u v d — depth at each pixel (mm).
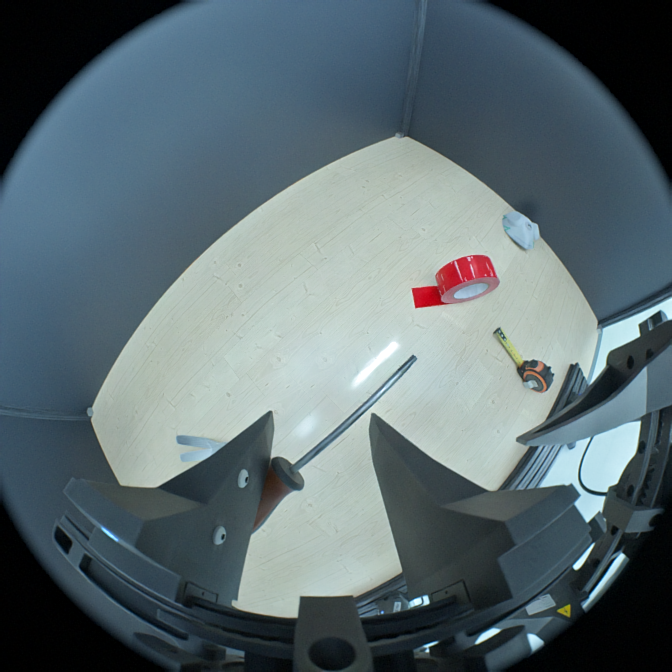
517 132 230
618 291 228
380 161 462
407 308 375
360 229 412
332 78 227
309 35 105
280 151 344
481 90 194
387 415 340
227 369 366
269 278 397
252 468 66
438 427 331
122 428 346
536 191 319
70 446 222
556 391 324
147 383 366
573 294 367
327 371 359
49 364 182
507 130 247
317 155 414
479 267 273
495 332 349
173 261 369
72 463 198
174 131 166
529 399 327
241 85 163
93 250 193
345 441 335
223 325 383
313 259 401
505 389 336
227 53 88
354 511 307
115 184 156
